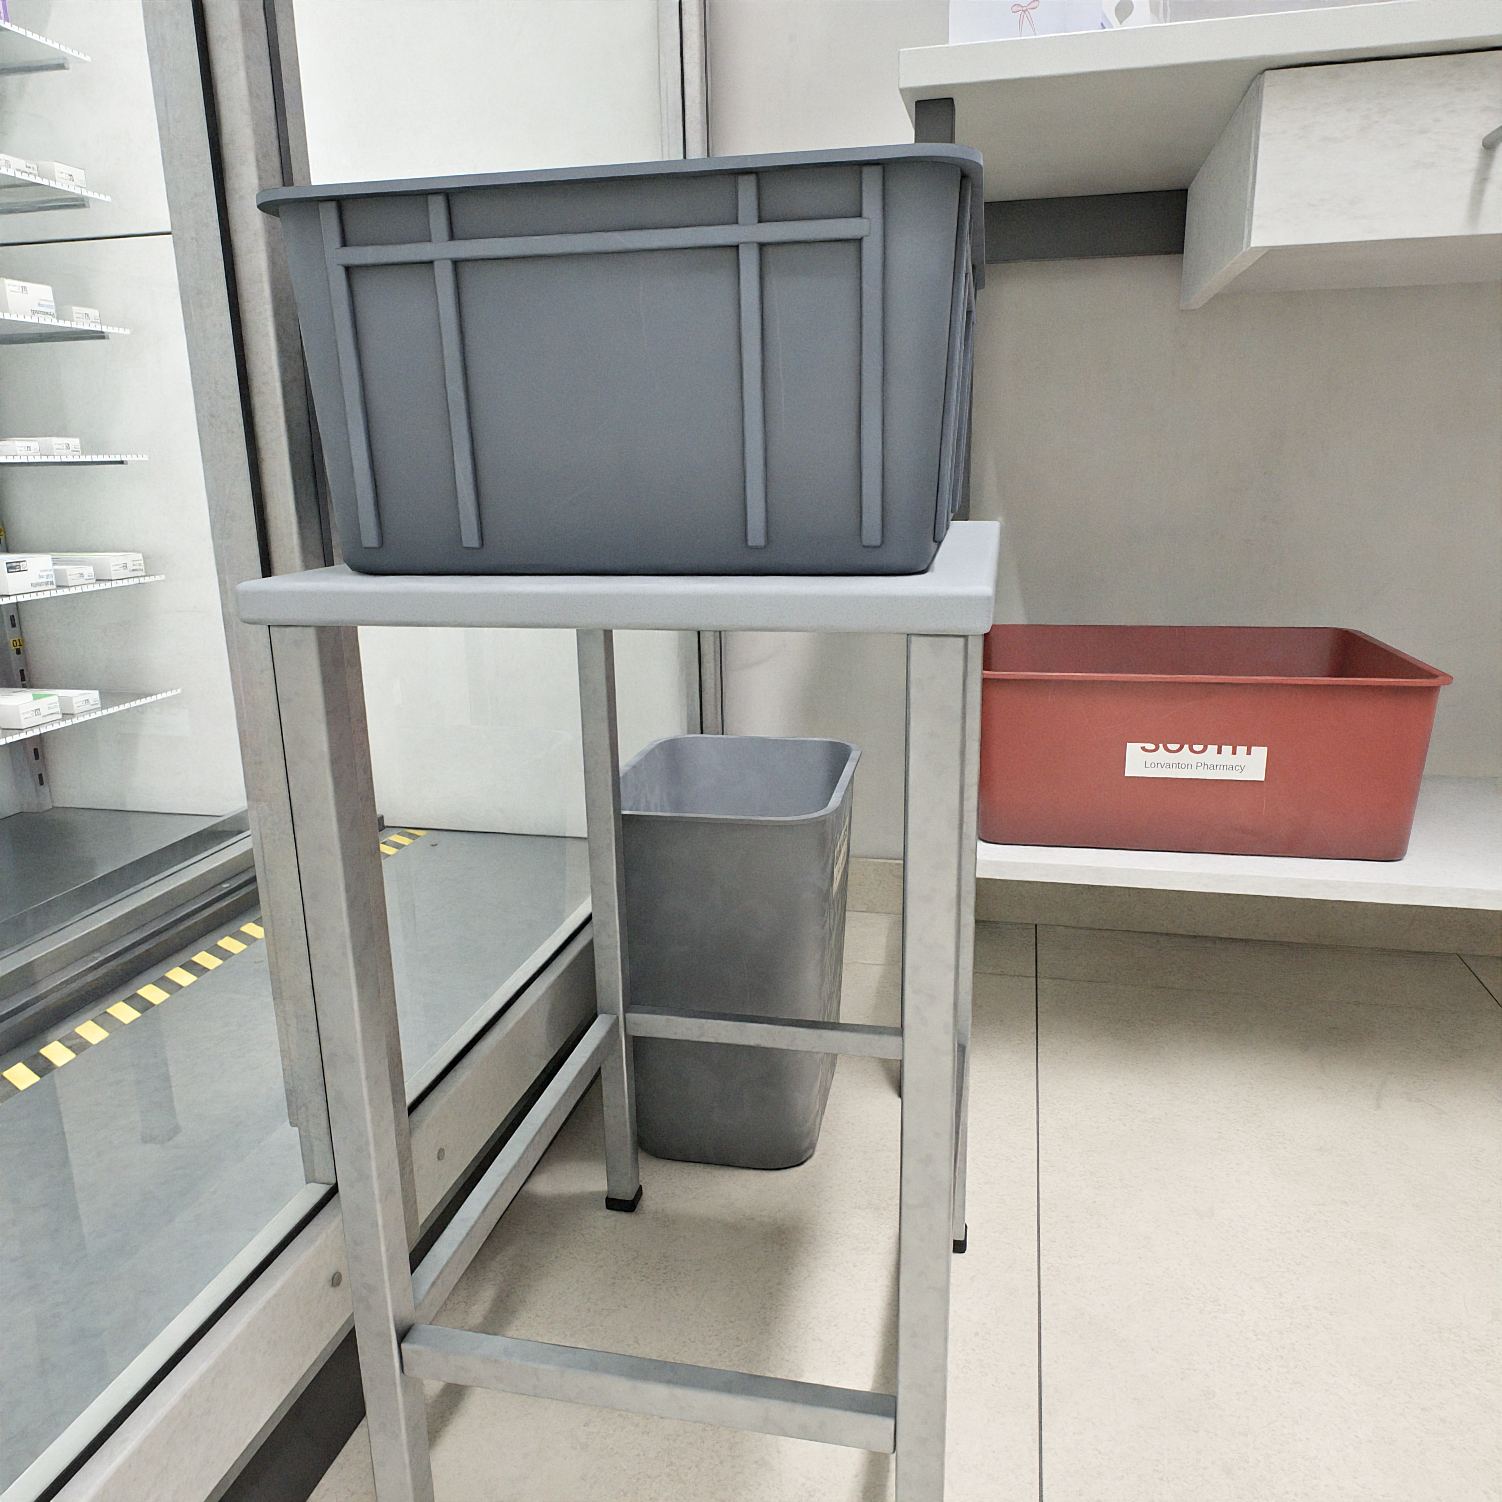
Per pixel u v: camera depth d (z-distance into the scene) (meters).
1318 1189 0.977
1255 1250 0.905
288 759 0.507
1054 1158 1.026
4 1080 0.994
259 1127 0.917
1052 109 0.940
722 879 0.938
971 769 0.811
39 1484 0.517
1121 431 1.366
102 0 1.457
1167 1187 0.983
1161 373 1.341
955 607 0.422
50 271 1.566
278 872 0.679
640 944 0.971
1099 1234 0.926
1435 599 1.334
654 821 0.934
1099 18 0.943
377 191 0.439
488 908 1.354
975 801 0.816
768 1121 0.998
